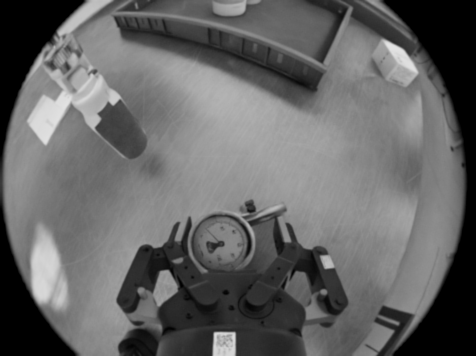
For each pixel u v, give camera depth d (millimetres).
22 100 214
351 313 178
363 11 314
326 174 219
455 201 984
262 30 271
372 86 260
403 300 815
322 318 98
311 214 208
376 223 205
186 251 166
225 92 243
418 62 1424
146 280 122
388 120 244
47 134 226
